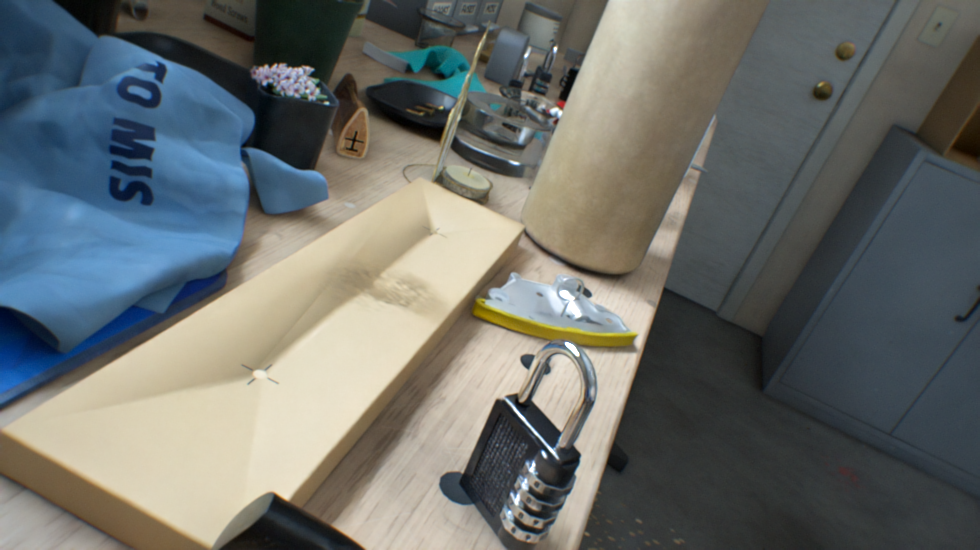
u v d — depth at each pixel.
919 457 2.371
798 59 2.528
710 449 2.062
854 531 1.955
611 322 0.494
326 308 0.357
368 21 1.091
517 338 0.433
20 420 0.240
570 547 0.301
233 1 0.773
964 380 2.239
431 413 0.346
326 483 0.286
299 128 0.508
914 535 2.036
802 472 2.122
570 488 0.273
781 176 2.672
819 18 2.466
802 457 2.195
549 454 0.270
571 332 0.443
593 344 0.455
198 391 0.279
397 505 0.289
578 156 0.519
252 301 0.341
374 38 1.005
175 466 0.245
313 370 0.313
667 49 0.472
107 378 0.269
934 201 2.105
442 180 0.619
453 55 0.930
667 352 2.493
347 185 0.543
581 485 0.337
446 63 0.920
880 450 2.402
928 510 2.177
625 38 0.484
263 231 0.441
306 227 0.464
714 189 2.766
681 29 0.466
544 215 0.545
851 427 2.413
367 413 0.306
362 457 0.305
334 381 0.311
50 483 0.236
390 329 0.360
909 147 2.181
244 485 0.248
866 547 1.911
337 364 0.322
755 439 2.193
